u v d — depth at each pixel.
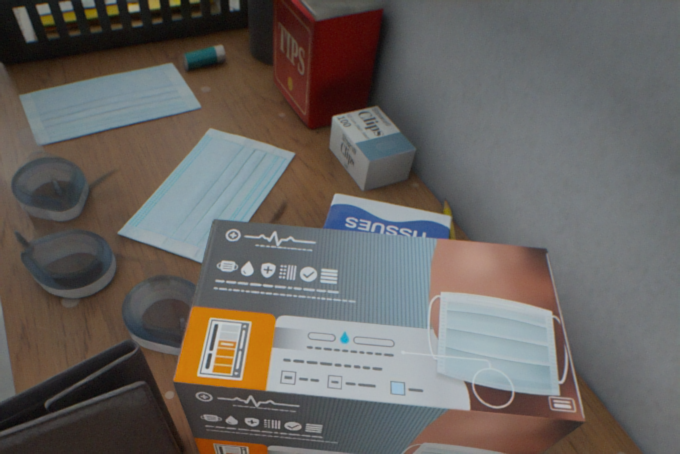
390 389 0.194
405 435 0.217
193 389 0.198
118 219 0.381
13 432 0.171
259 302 0.214
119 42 0.499
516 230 0.337
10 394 0.963
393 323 0.211
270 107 0.460
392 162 0.390
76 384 0.180
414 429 0.211
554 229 0.306
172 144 0.429
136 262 0.359
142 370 0.199
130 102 0.452
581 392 0.313
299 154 0.427
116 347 0.190
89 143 0.427
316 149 0.431
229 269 0.223
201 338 0.204
